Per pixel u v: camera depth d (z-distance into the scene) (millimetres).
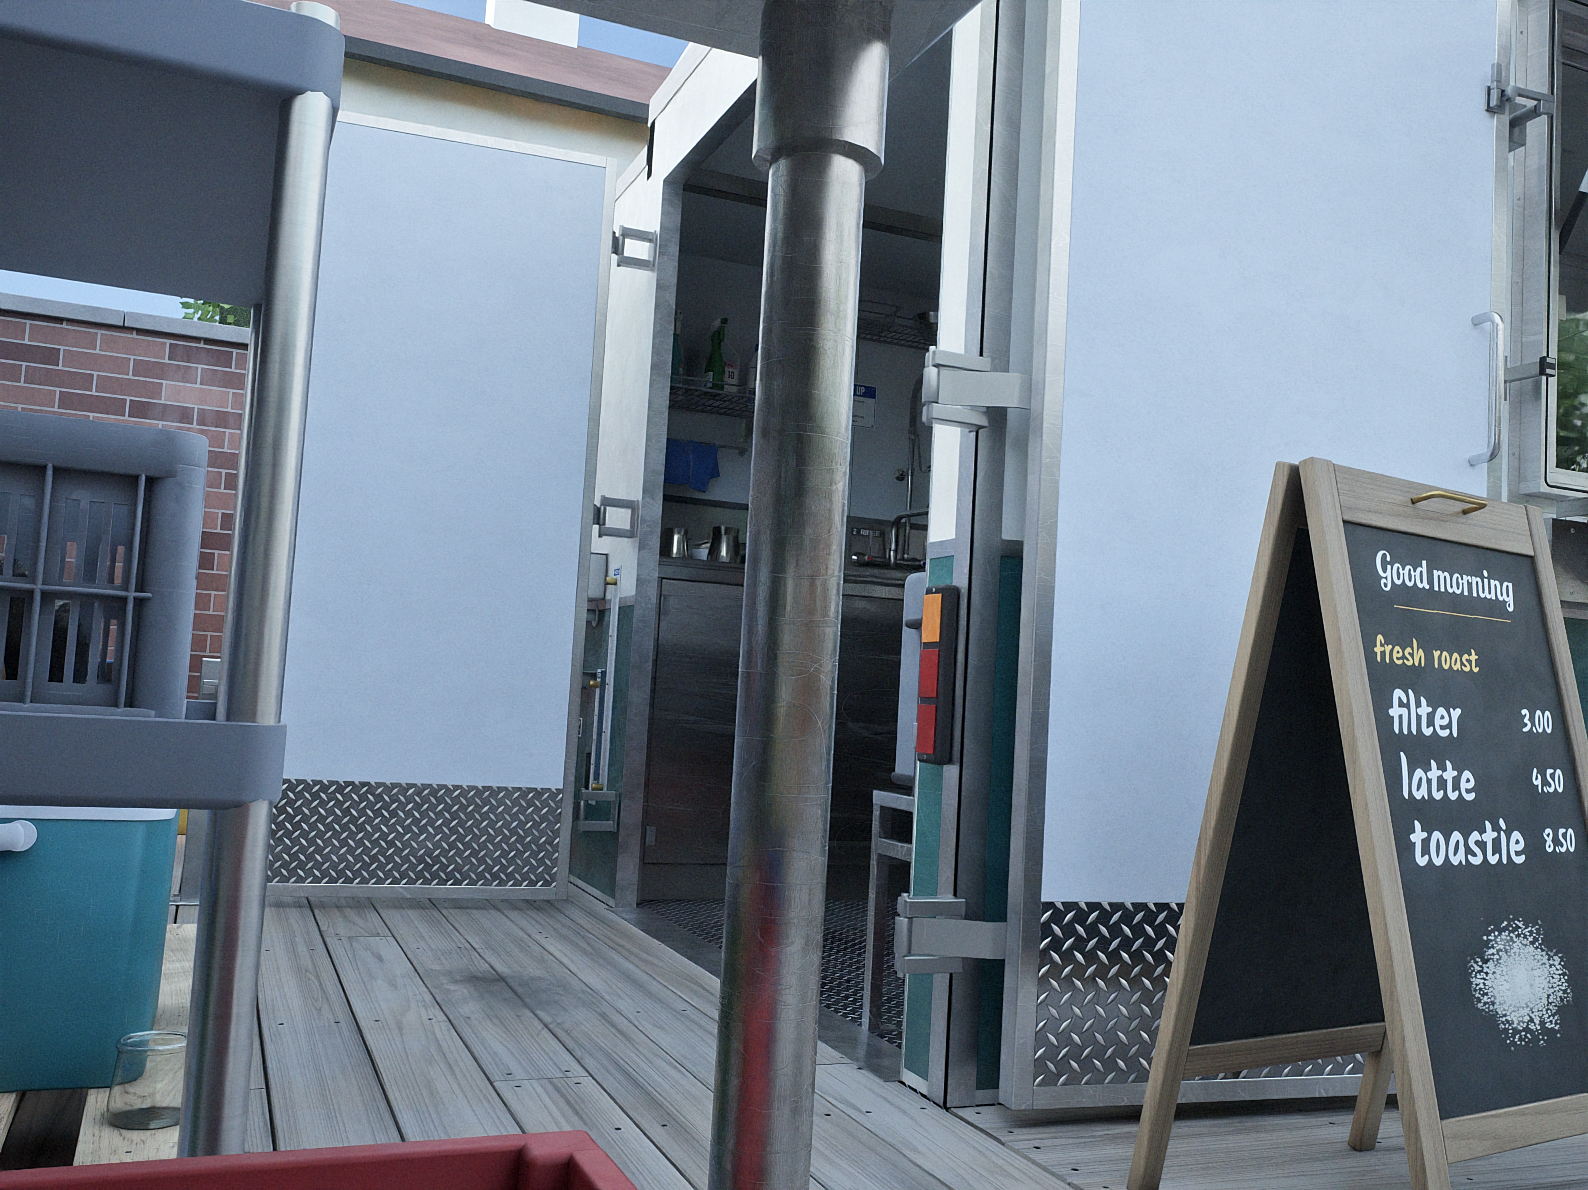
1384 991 1349
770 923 503
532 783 3401
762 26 542
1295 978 1679
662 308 3606
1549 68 2409
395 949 2796
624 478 3744
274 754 664
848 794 3841
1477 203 2154
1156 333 1952
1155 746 1916
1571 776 1614
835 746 3833
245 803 653
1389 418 2077
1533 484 2365
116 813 1313
